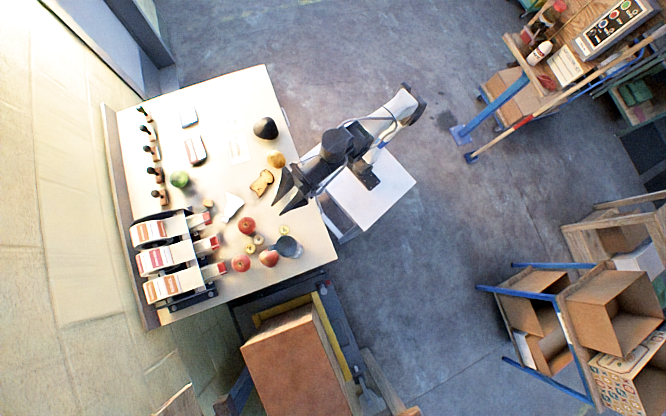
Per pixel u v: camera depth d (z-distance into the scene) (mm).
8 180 416
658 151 2490
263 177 867
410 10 2364
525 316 1398
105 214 680
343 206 952
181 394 499
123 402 500
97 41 1088
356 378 1042
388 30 2254
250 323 1156
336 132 468
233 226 829
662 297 1718
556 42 1065
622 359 957
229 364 1111
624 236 1685
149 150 784
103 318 545
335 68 2070
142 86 1494
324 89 2009
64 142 591
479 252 1882
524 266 1759
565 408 1699
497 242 1921
